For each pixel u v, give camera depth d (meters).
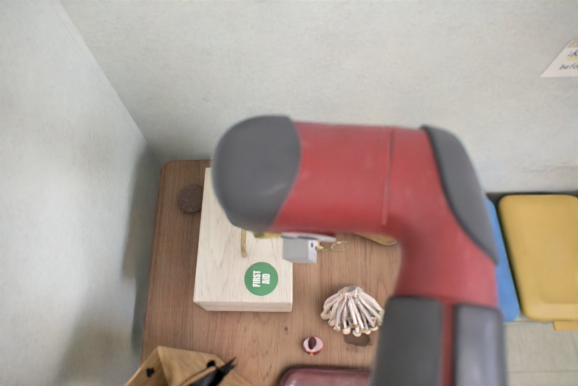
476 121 0.841
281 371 0.738
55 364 0.520
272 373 0.737
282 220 0.303
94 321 0.629
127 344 0.758
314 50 0.643
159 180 0.892
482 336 0.235
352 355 0.745
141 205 0.851
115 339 0.705
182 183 0.887
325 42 0.628
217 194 0.305
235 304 0.692
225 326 0.770
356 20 0.588
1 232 0.426
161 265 0.818
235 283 0.681
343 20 0.588
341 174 0.279
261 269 0.689
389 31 0.609
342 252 0.820
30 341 0.470
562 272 1.062
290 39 0.621
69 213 0.563
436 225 0.258
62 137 0.550
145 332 0.769
